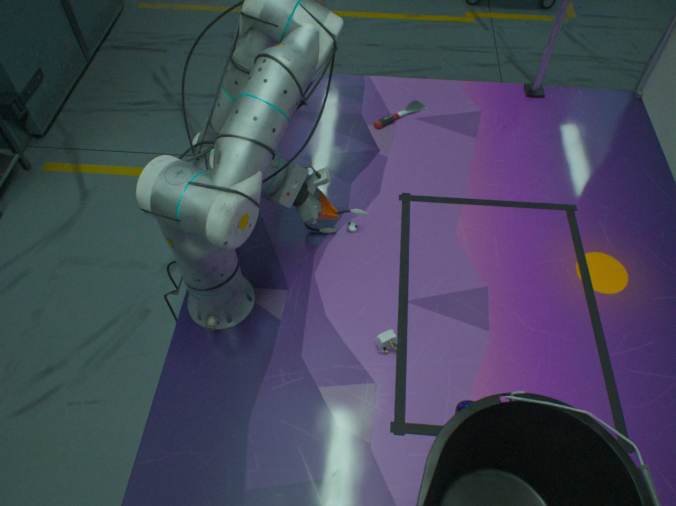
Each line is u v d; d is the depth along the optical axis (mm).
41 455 1890
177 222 937
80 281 2336
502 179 1513
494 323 1236
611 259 1345
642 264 1336
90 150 2836
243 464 1048
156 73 3244
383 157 1566
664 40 1586
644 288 1293
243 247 1369
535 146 1595
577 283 1302
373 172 1529
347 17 3621
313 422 1098
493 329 1226
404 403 1122
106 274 2358
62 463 1874
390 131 1635
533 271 1323
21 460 1880
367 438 1078
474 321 1239
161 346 2148
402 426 1093
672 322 1236
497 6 3709
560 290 1290
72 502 1798
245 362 1178
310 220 1241
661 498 1008
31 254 2424
